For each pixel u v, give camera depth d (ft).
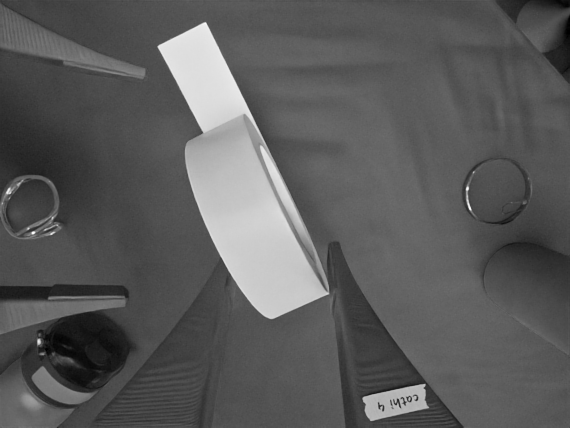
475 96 1.273
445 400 1.396
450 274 1.342
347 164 1.298
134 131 1.285
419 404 0.381
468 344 1.372
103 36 1.250
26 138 1.287
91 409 1.399
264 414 1.402
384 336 0.448
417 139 1.289
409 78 1.266
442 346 1.372
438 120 1.282
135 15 1.243
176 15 1.243
